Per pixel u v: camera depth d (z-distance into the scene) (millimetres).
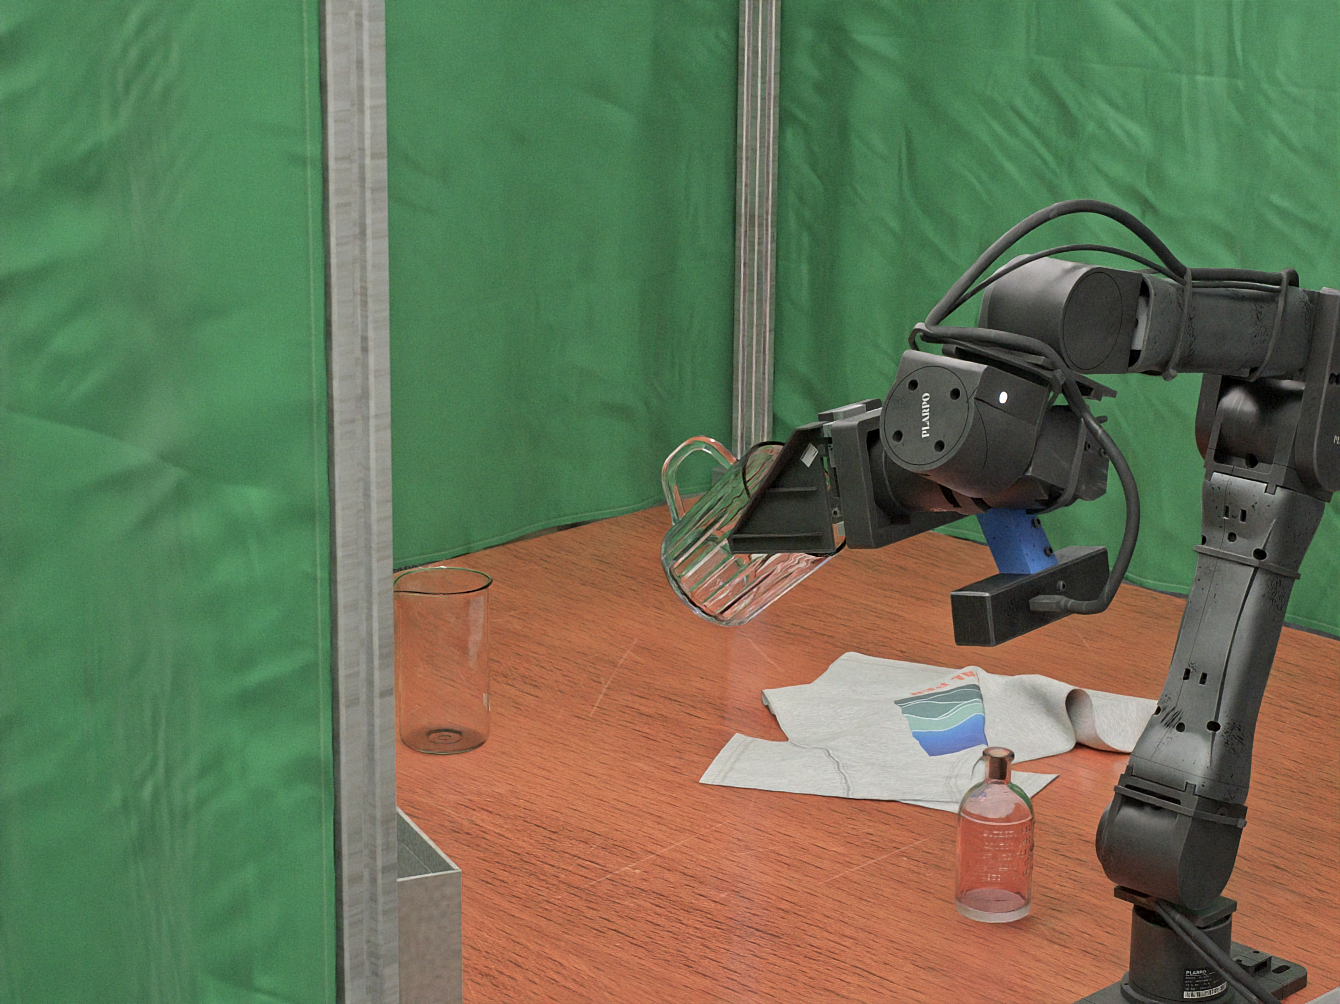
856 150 2898
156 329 1301
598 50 2827
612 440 2933
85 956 1449
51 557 1400
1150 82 2644
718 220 2979
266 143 1226
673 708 2410
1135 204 2680
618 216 2880
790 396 3030
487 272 2775
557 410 2888
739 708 2412
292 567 1270
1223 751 1806
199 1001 1363
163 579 1331
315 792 1290
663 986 1902
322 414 1238
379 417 1257
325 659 1267
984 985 1909
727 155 2971
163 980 1393
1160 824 1810
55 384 1372
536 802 2208
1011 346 1601
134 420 1332
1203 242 2637
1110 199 2695
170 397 1299
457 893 1756
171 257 1280
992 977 1921
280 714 1294
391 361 2721
